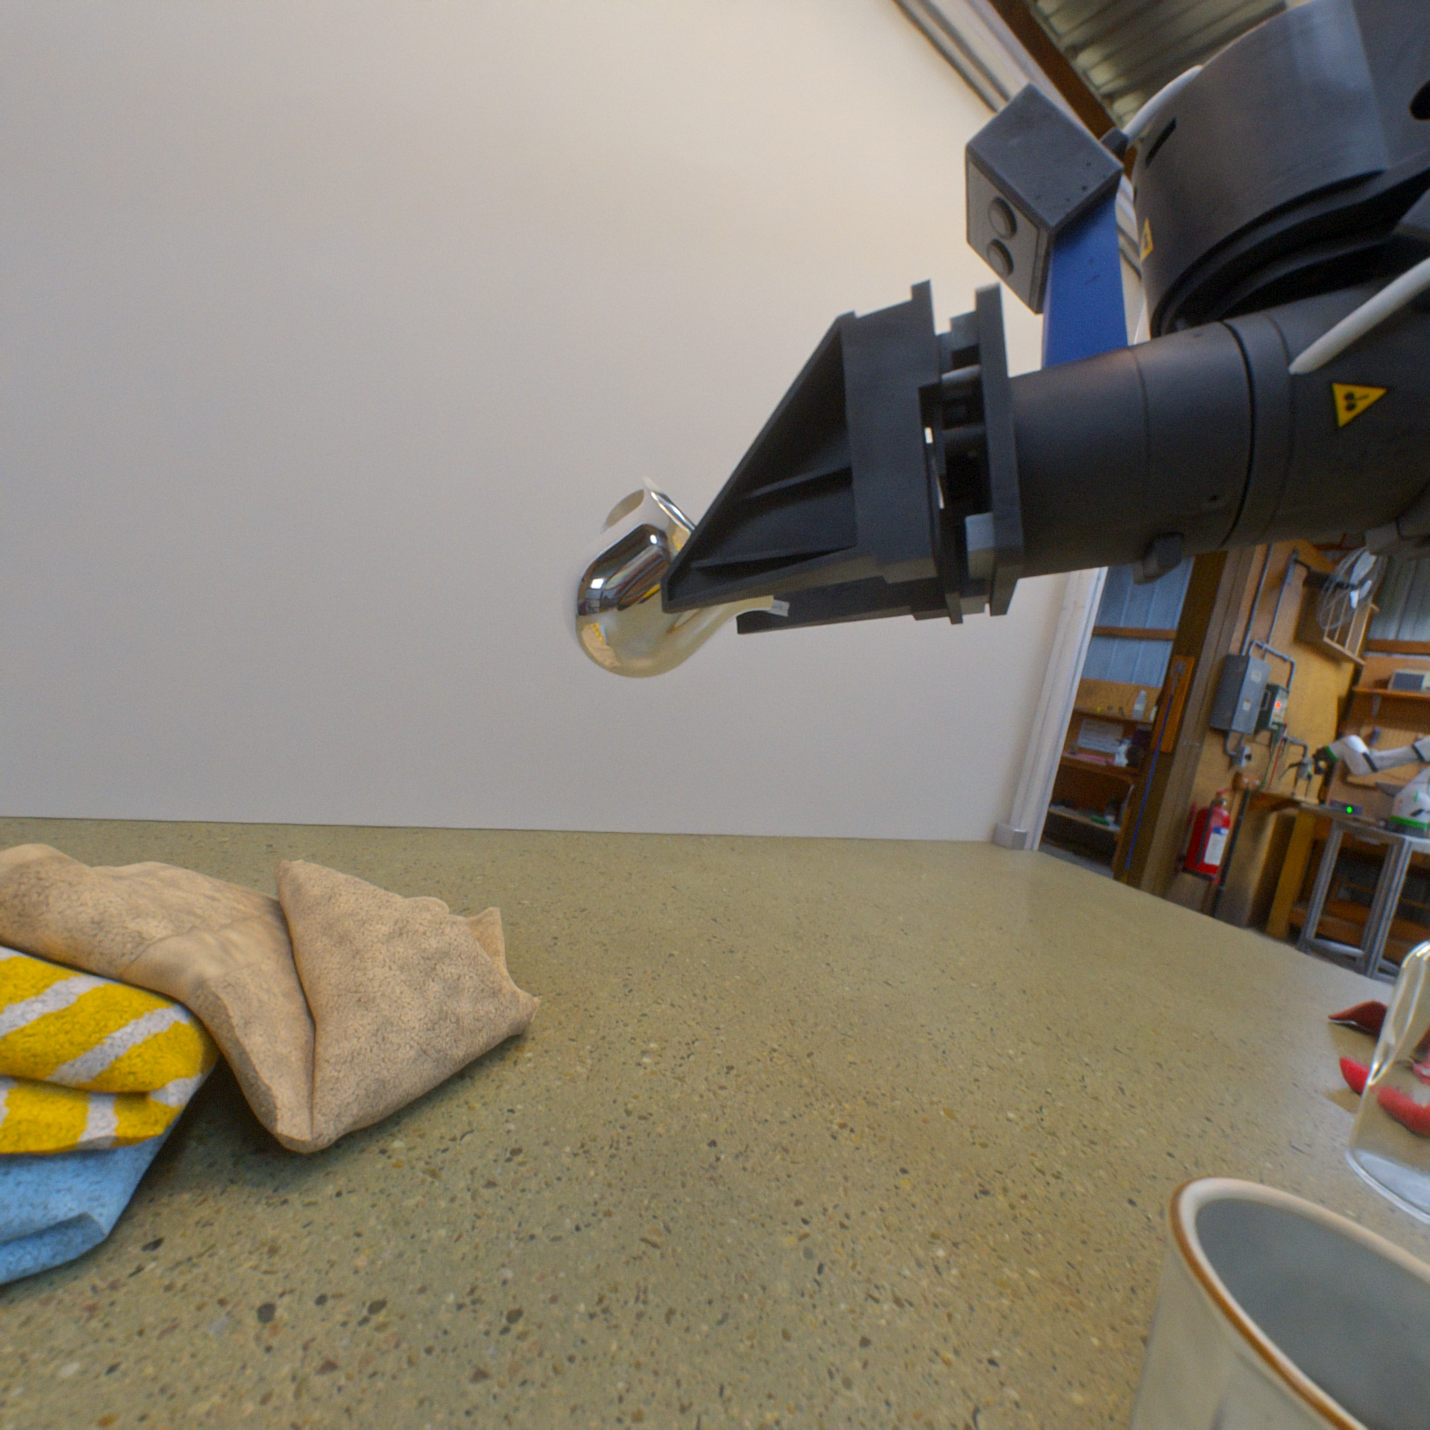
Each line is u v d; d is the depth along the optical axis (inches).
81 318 15.82
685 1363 7.11
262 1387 6.14
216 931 9.57
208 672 18.35
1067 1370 7.92
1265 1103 15.39
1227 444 5.83
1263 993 23.17
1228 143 6.26
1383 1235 11.58
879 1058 13.89
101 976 8.00
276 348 17.92
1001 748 40.04
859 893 25.03
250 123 16.85
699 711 27.54
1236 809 143.36
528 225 20.77
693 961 16.57
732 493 7.31
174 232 16.44
